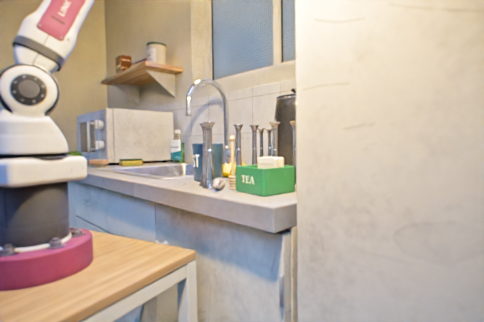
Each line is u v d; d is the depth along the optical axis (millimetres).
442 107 322
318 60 427
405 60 346
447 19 315
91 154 1597
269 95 1221
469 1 301
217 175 761
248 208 487
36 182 454
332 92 414
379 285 378
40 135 466
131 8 2099
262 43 1392
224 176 842
